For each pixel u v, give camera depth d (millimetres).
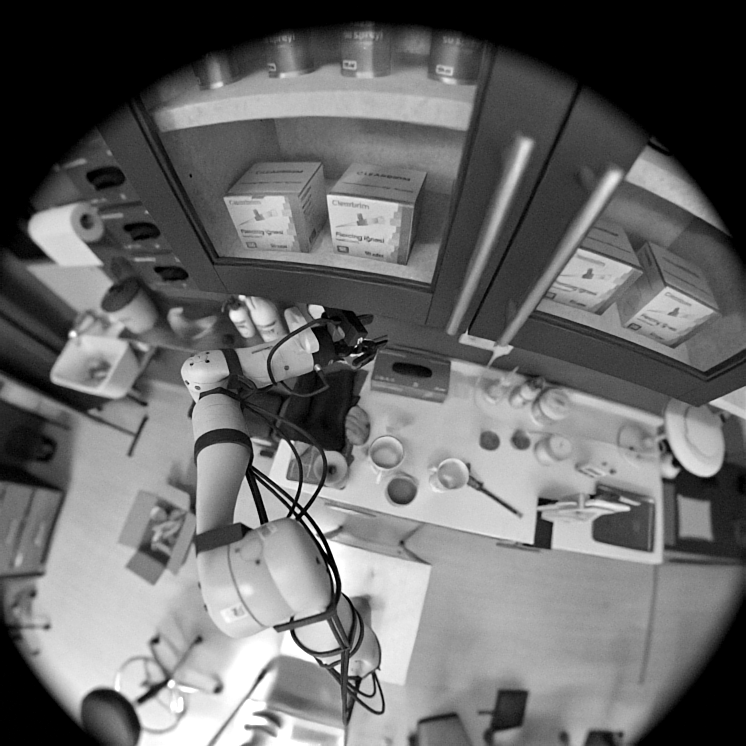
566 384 812
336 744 993
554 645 1335
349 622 329
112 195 414
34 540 1333
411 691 1281
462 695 1265
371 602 781
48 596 1369
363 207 268
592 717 1159
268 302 678
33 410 1586
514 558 1513
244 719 1023
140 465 1698
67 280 820
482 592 1456
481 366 842
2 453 1446
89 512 1581
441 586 1472
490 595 1449
